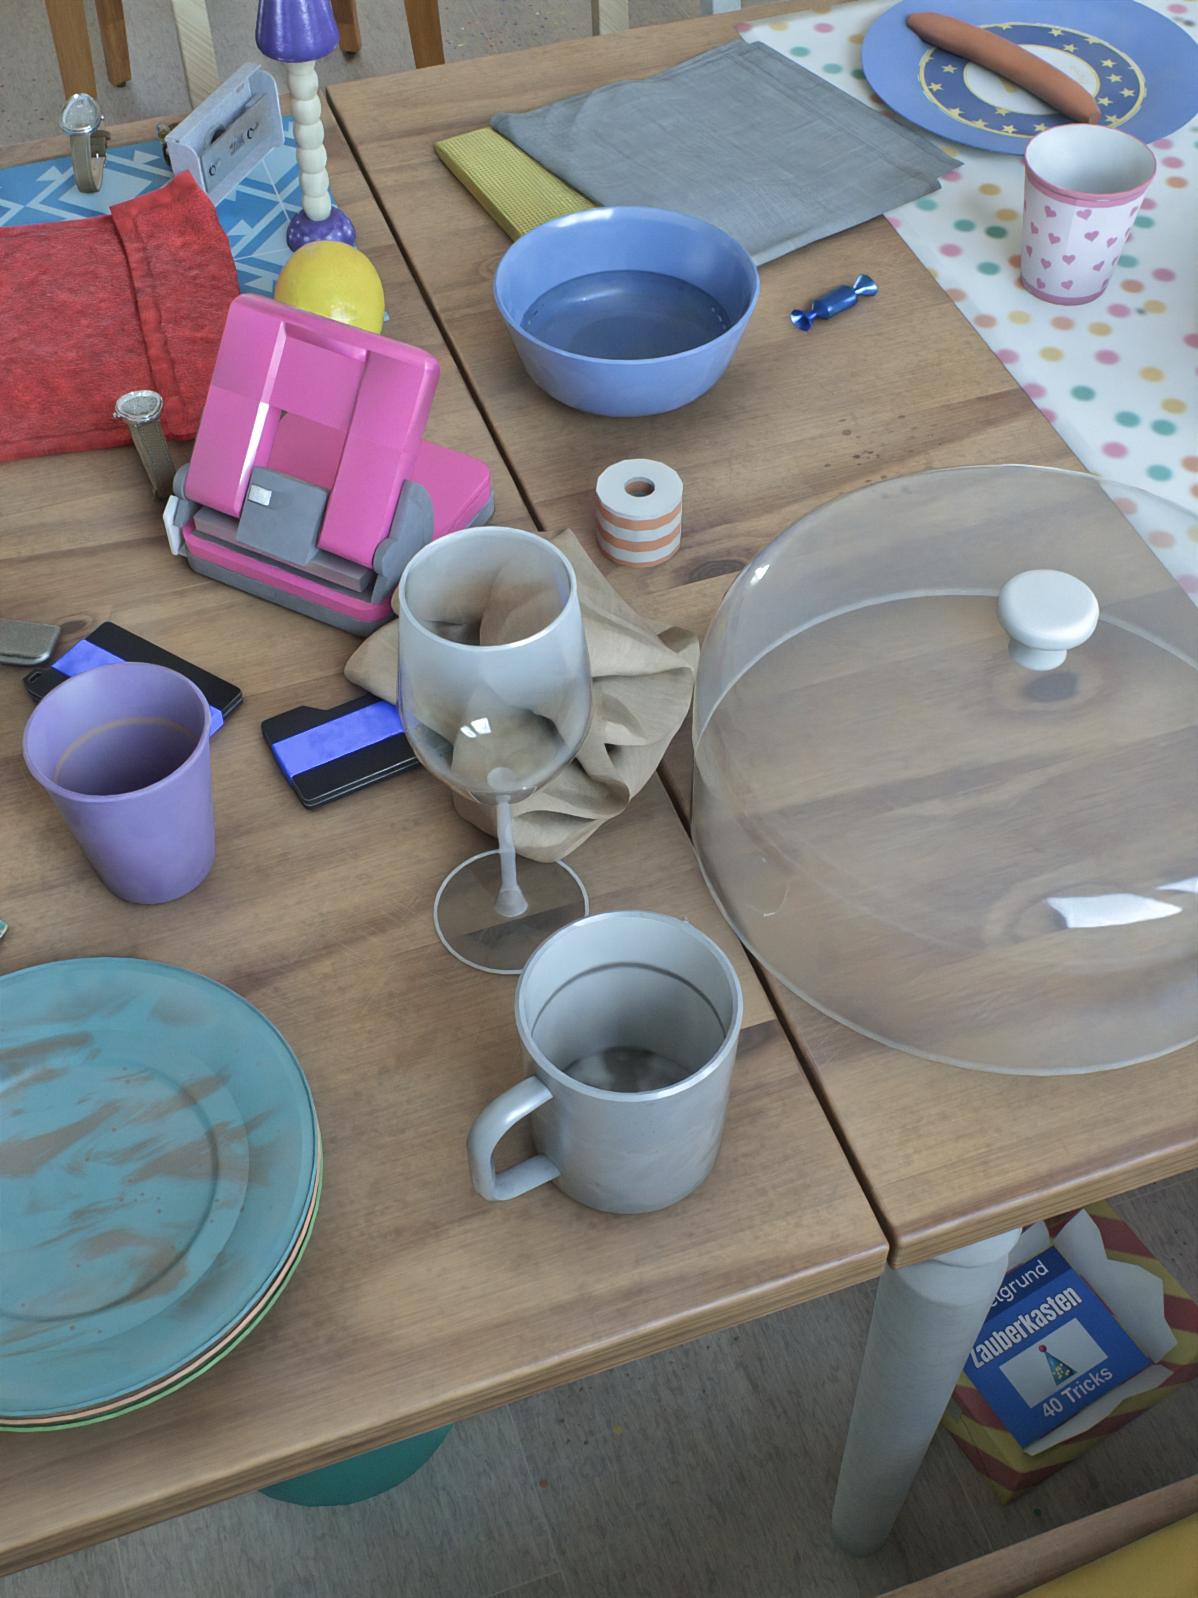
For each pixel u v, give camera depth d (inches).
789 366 41.06
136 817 29.34
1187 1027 29.99
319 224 43.32
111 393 40.34
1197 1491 36.53
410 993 30.53
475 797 27.50
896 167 45.77
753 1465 55.02
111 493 38.54
